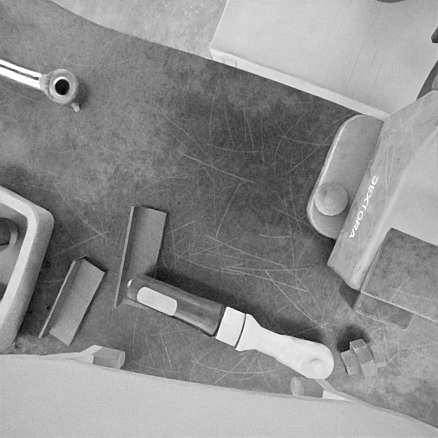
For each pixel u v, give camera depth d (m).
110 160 0.336
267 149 0.315
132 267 0.335
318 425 0.058
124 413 0.051
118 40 0.323
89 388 0.058
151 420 0.051
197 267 0.335
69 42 0.330
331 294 0.320
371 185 0.251
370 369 0.282
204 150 0.323
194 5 1.173
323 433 0.056
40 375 0.061
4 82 0.344
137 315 0.349
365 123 0.284
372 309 0.232
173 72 0.319
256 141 0.315
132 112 0.329
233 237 0.327
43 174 0.348
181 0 1.177
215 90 0.316
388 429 0.064
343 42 0.356
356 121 0.285
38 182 0.350
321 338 0.326
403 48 0.349
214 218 0.328
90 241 0.348
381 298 0.216
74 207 0.347
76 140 0.339
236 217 0.325
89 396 0.055
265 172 0.317
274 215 0.320
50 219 0.337
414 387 0.318
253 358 0.337
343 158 0.289
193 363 0.346
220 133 0.319
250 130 0.315
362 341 0.302
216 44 0.375
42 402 0.053
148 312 0.347
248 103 0.313
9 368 0.064
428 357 0.313
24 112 0.344
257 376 0.338
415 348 0.314
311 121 0.307
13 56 0.339
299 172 0.313
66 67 0.333
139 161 0.332
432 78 0.244
